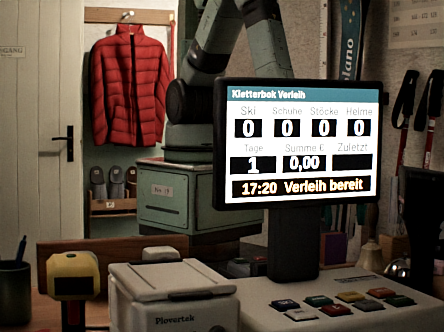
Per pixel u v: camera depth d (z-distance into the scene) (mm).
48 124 4364
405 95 2028
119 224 4723
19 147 4321
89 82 4472
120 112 4453
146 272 1060
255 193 1213
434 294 1378
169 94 1764
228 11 1574
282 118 1219
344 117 1265
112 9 4558
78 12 4357
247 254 1831
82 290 909
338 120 1261
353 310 1104
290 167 1233
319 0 2580
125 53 4433
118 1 4587
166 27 4723
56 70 4349
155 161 1744
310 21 2646
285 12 2830
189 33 3400
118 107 4450
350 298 1146
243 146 1198
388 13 2188
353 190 1285
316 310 1105
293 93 1223
